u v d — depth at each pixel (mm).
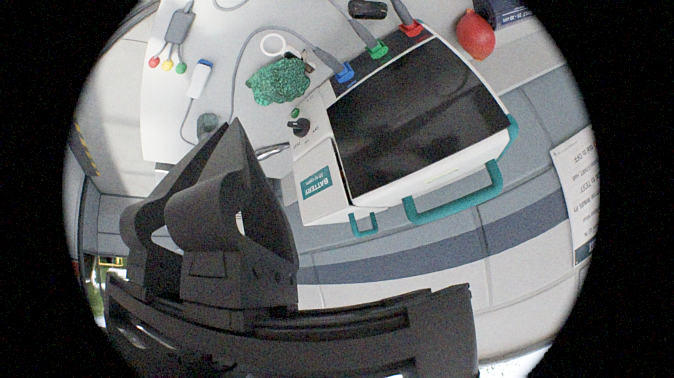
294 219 588
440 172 153
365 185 197
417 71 158
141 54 389
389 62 184
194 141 304
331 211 229
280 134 384
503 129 102
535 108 159
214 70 184
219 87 216
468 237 259
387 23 172
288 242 68
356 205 216
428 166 154
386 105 185
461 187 278
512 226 201
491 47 130
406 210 231
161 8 55
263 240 68
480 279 228
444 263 283
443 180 195
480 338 188
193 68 163
